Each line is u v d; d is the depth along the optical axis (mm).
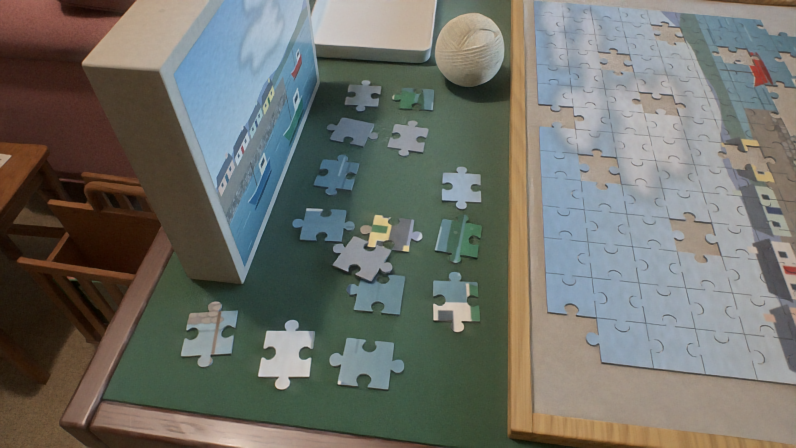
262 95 436
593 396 373
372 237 467
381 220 480
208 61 338
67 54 965
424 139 552
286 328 411
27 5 934
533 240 459
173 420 366
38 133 1153
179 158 334
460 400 379
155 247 459
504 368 394
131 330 410
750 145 536
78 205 958
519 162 509
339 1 721
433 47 659
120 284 920
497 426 367
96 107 1078
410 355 400
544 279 434
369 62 638
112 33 307
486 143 549
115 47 298
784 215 477
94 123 1114
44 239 1377
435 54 591
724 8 712
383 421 369
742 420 363
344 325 415
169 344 404
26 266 928
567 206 481
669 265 444
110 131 1127
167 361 395
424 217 485
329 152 539
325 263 452
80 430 365
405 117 574
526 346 388
